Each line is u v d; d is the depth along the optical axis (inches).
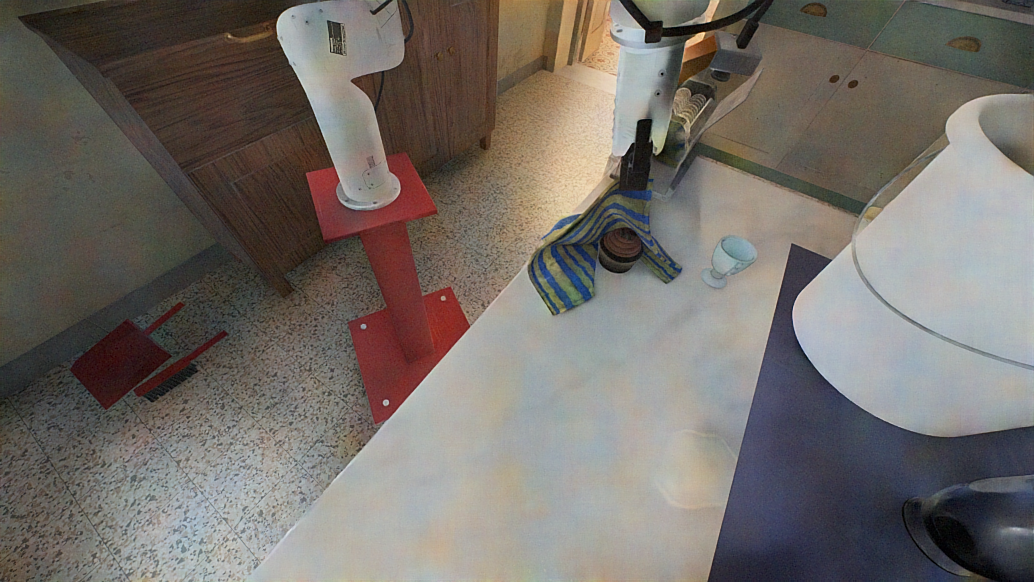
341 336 51.67
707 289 21.03
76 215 41.43
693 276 21.58
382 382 47.41
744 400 16.98
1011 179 10.20
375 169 25.87
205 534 37.01
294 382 47.19
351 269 59.21
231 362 48.32
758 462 15.26
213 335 50.55
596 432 15.67
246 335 50.86
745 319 19.87
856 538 13.79
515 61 98.79
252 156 40.24
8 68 32.94
